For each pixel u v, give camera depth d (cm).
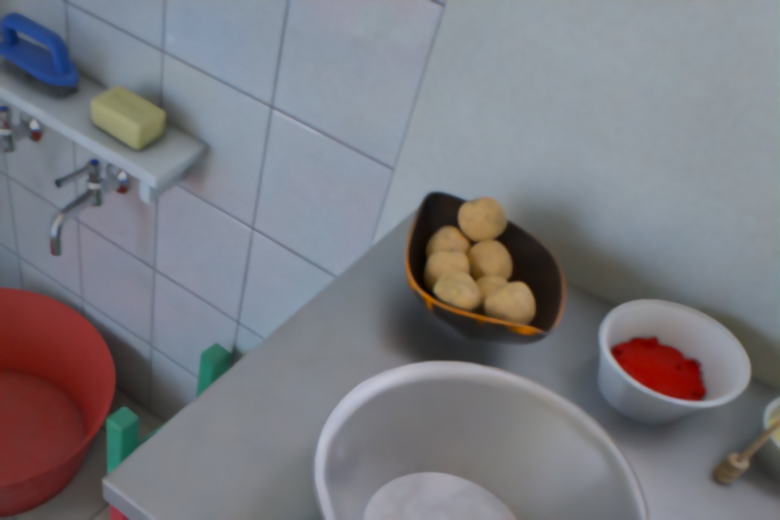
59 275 178.2
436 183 104.2
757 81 75.9
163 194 139.8
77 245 166.5
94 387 179.7
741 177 81.5
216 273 143.2
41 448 183.2
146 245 151.5
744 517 81.8
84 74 134.6
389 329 94.3
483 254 91.6
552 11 83.6
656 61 80.2
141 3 117.9
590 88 85.6
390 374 77.9
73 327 180.3
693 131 81.8
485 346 93.3
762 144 78.6
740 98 77.5
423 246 96.1
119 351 181.0
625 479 72.3
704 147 82.0
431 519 80.1
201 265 144.6
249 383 89.3
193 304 153.0
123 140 124.1
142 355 175.7
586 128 88.3
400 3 93.3
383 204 111.5
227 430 85.7
